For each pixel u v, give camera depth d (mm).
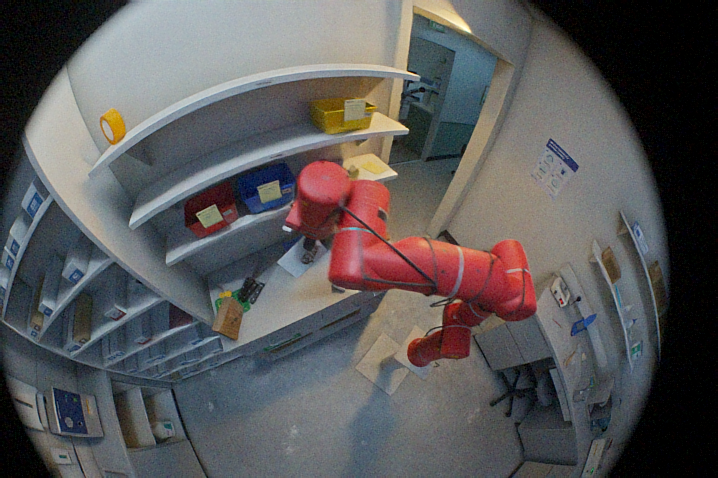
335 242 381
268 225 995
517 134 894
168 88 292
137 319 762
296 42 346
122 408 894
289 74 326
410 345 1020
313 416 1462
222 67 331
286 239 1136
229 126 514
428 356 828
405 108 4688
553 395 828
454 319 667
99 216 301
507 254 360
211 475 1112
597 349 591
